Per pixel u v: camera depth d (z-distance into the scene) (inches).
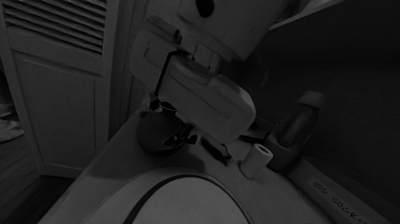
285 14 17.59
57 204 3.47
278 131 11.96
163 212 3.13
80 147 23.53
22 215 18.11
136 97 28.96
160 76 4.80
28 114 18.55
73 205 3.52
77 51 16.09
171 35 4.54
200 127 5.54
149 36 4.40
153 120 6.55
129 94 26.57
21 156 26.40
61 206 3.37
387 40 7.99
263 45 17.94
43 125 19.91
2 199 18.66
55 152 22.90
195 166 7.83
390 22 6.76
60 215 3.18
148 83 5.62
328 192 7.59
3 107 34.05
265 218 5.71
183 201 3.66
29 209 19.16
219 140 5.38
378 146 9.32
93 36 16.18
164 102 7.41
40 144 21.66
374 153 9.44
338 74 13.30
